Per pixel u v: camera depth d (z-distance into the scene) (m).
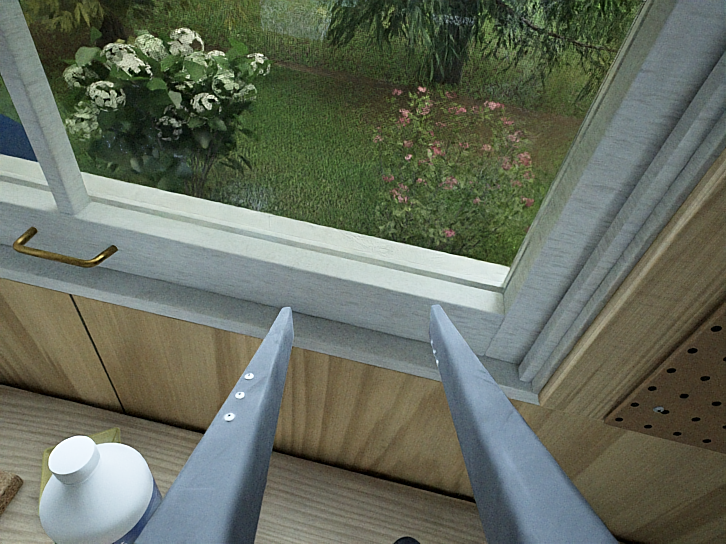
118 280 0.462
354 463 0.595
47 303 0.482
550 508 0.090
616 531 0.573
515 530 0.089
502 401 0.122
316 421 0.540
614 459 0.468
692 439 0.384
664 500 0.501
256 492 0.110
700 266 0.282
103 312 0.473
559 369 0.385
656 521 0.536
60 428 0.583
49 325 0.511
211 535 0.085
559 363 0.388
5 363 0.596
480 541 0.546
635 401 0.366
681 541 0.556
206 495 0.094
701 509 0.498
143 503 0.386
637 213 0.295
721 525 0.512
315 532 0.528
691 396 0.349
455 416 0.139
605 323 0.329
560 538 0.084
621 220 0.307
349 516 0.547
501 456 0.103
